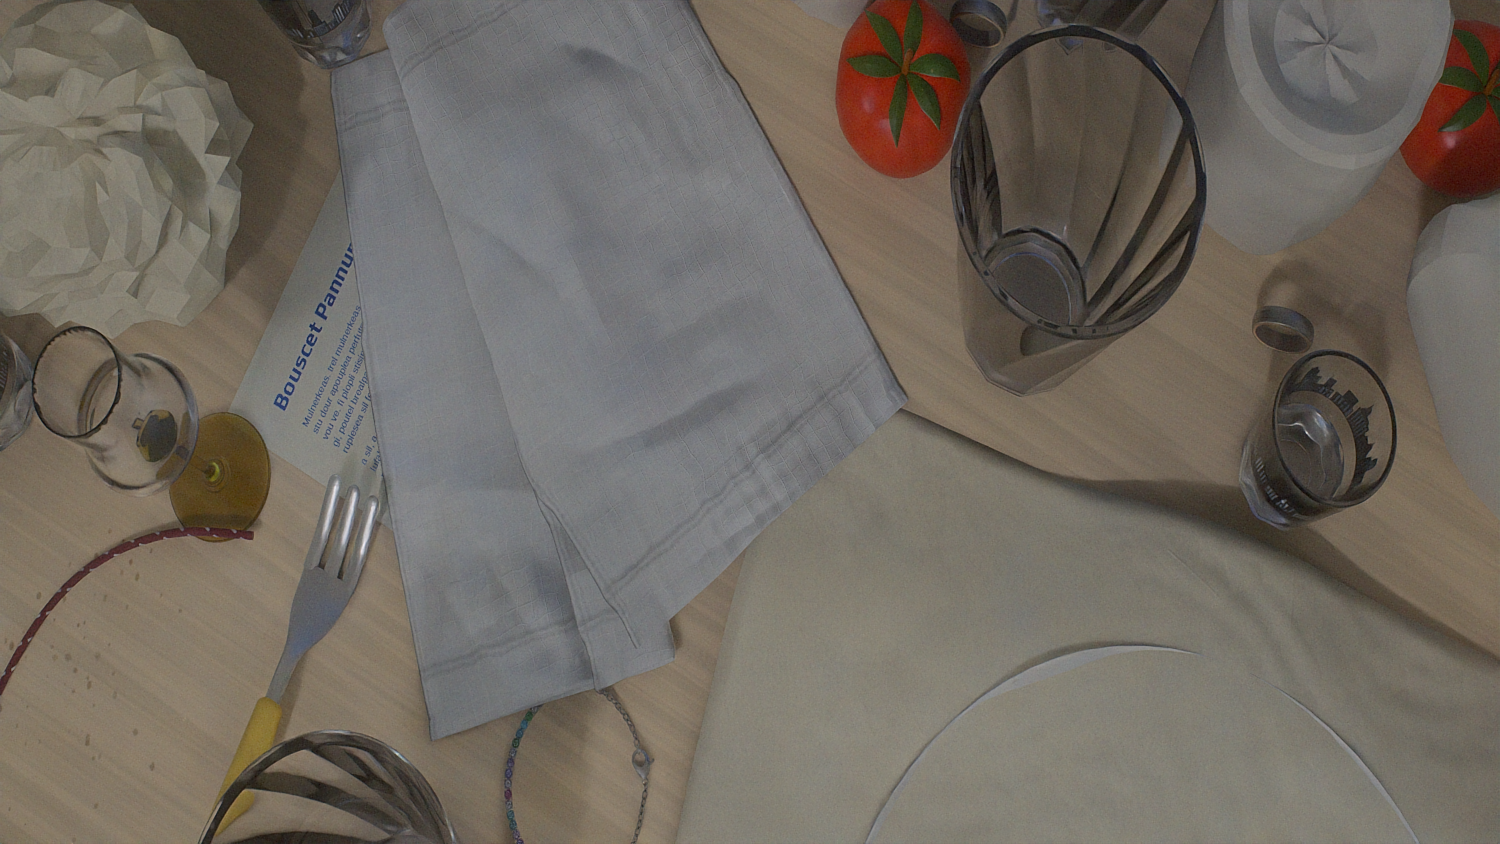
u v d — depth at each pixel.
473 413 0.632
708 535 0.622
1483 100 0.619
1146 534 0.615
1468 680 0.613
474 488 0.627
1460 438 0.615
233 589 0.621
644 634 0.606
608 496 0.617
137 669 0.615
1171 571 0.608
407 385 0.634
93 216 0.578
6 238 0.582
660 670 0.616
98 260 0.578
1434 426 0.637
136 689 0.613
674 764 0.609
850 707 0.598
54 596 0.616
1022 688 0.595
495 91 0.650
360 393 0.636
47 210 0.572
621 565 0.612
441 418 0.632
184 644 0.617
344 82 0.660
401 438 0.630
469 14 0.659
